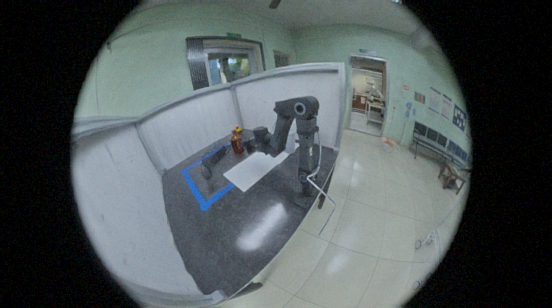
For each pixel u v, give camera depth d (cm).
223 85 103.6
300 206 45.1
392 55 91.2
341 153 194.8
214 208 48.8
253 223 41.6
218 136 123.2
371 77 401.5
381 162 151.3
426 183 70.1
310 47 215.4
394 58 92.1
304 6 86.5
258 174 67.0
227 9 76.4
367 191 115.4
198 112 97.0
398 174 116.6
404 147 168.0
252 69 190.0
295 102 30.8
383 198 97.5
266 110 105.4
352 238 75.4
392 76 124.4
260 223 41.4
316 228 96.2
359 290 27.3
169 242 27.7
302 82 69.6
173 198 54.2
